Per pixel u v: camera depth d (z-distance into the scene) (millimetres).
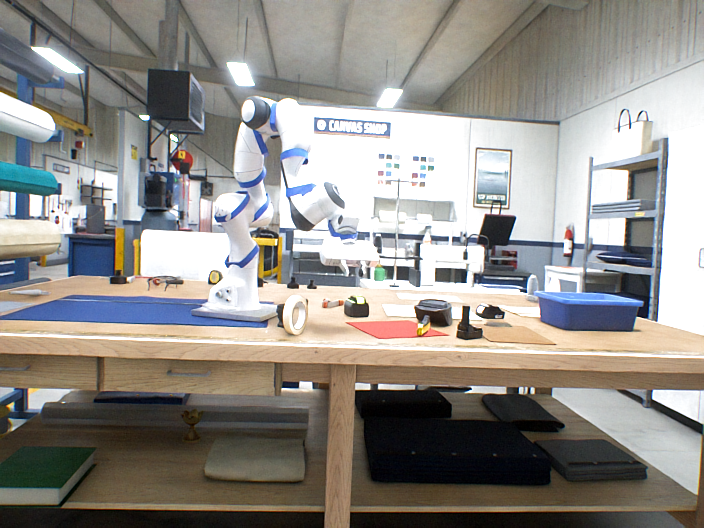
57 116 11132
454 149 6066
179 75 7345
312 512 2148
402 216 5839
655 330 2022
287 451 1924
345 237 1658
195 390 1520
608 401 3882
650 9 4529
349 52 9766
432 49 8989
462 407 2705
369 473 1906
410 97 12012
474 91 9542
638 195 4610
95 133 17157
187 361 1513
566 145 5971
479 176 6106
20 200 2889
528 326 1964
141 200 6712
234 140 17590
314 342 1492
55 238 2800
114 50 11551
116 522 1991
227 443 1964
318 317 1924
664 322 3593
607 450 2107
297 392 2814
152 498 1646
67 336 1401
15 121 2408
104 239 6710
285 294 2544
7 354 1468
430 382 1609
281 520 2075
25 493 1553
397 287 3155
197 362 1516
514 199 6160
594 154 5364
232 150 17578
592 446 2127
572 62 5904
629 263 4150
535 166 6161
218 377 1524
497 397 2734
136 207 7131
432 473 1857
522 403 2665
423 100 12085
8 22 10108
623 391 4170
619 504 1761
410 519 2133
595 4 5442
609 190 5070
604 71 5237
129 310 1850
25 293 1977
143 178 6699
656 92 4403
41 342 1393
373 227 6032
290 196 1682
